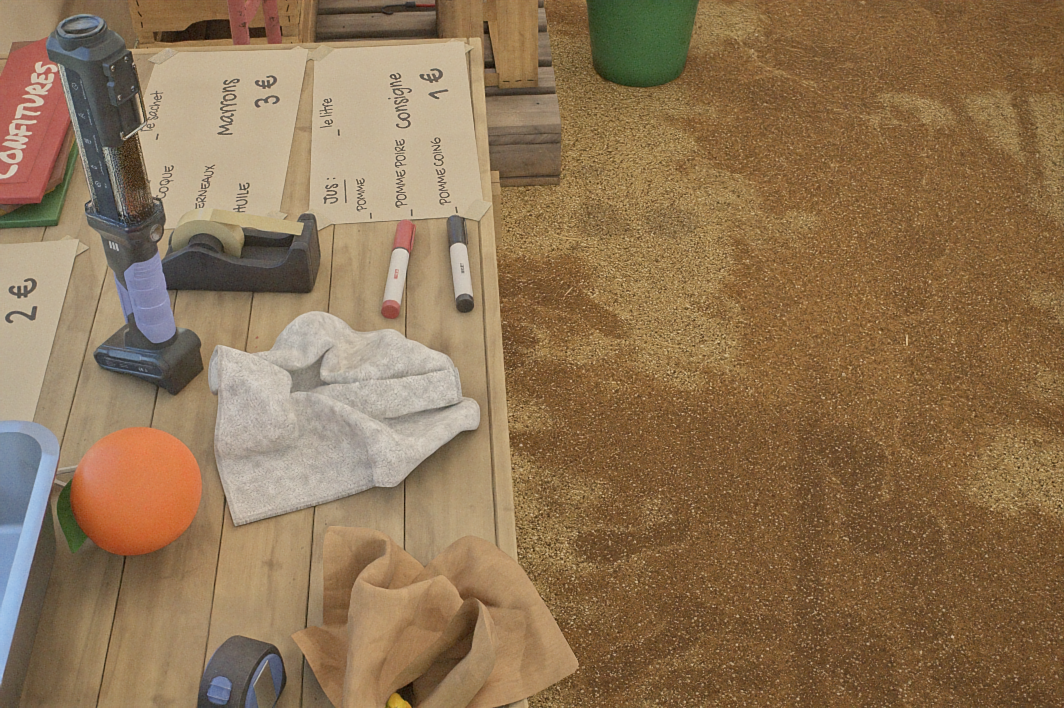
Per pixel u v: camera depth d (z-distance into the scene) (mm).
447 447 1211
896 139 2935
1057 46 3224
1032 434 2292
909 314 2516
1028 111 3017
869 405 2342
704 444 2274
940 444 2275
